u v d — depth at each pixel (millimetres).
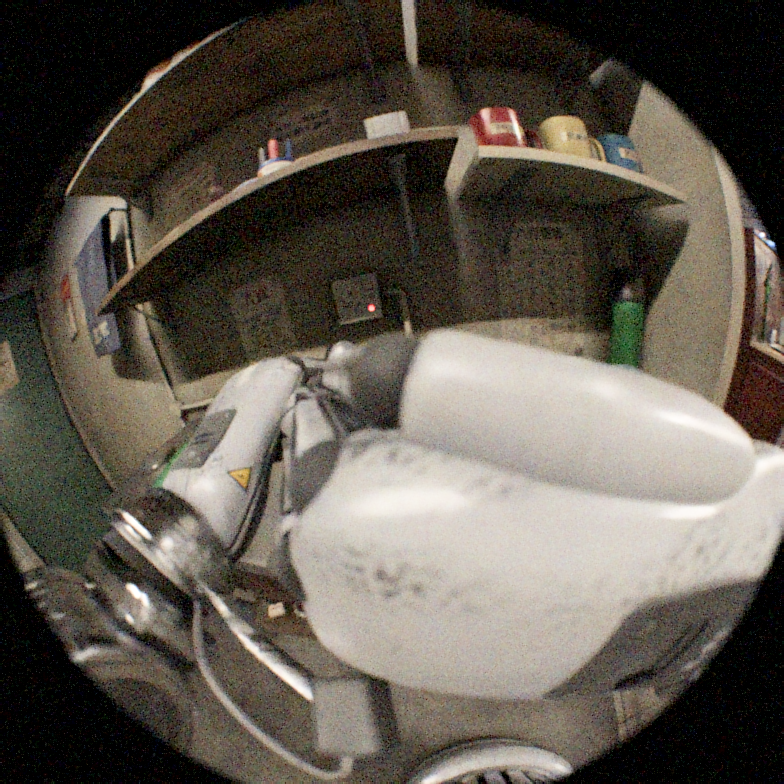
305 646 652
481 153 192
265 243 428
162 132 175
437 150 217
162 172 306
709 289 179
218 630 663
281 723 335
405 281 456
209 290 478
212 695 366
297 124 292
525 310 455
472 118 202
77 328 529
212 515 79
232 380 149
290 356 158
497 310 464
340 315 461
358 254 437
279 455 128
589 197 274
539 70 154
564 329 461
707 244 145
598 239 353
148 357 575
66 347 583
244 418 113
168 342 547
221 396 135
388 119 192
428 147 209
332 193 314
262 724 313
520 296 443
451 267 435
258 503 98
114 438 817
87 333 542
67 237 314
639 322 340
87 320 418
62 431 680
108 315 412
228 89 162
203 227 263
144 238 397
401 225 405
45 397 553
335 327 509
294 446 59
